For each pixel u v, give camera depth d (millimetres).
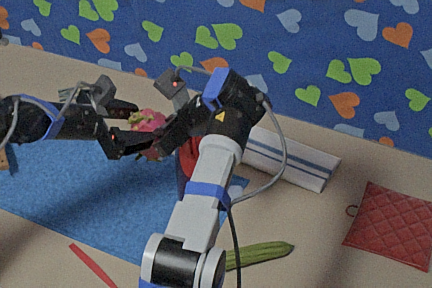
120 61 1845
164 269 907
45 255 1519
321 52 1495
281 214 1494
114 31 1780
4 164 1622
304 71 1555
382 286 1340
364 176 1523
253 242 1459
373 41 1403
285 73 1589
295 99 1625
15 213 1602
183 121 1121
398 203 1447
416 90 1424
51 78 1892
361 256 1393
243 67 1643
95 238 1524
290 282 1383
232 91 994
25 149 1728
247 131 984
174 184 1588
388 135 1546
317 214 1479
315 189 1504
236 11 1542
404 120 1494
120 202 1578
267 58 1587
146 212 1549
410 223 1408
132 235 1514
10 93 1877
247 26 1555
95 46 1854
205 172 953
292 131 1642
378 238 1400
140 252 1483
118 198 1586
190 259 898
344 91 1532
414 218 1414
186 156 1380
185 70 1747
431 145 1497
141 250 1486
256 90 1011
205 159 965
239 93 989
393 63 1412
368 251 1391
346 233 1435
